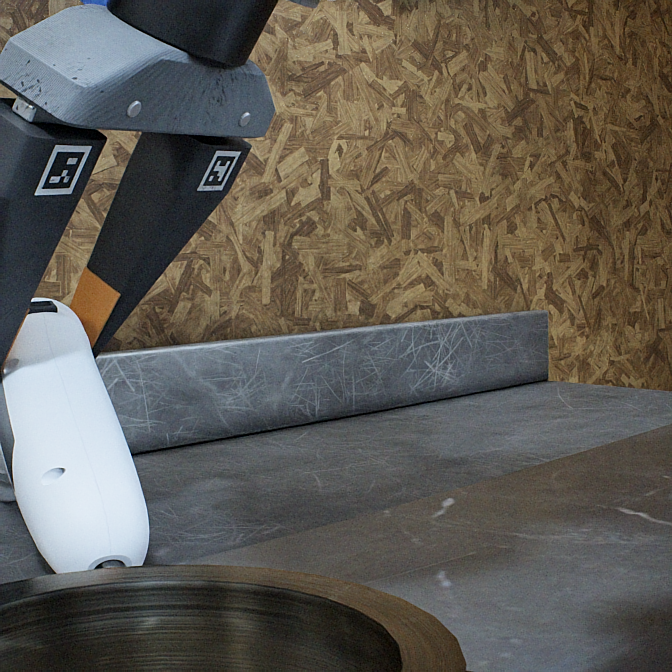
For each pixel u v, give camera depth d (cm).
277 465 53.9
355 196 70.5
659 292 101.3
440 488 47.8
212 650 21.9
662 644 26.6
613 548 36.1
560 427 62.8
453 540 38.1
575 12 89.1
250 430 62.8
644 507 41.6
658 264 100.9
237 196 63.3
